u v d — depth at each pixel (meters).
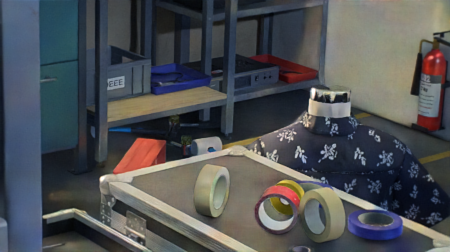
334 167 3.463
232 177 2.985
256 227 2.692
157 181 2.941
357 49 6.099
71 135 5.069
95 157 5.217
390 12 5.879
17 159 1.672
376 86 6.039
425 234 2.686
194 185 2.924
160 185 2.916
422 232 2.695
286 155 3.495
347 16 6.114
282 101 6.243
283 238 2.639
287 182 2.748
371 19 5.987
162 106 5.350
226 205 2.809
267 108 6.118
